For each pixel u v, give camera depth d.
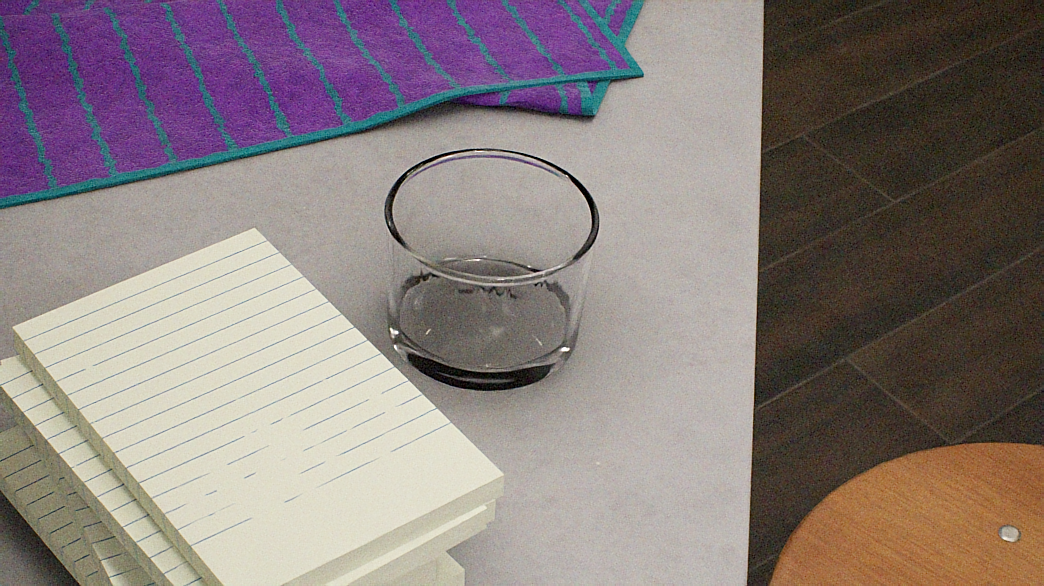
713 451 0.765
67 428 0.672
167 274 0.722
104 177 0.861
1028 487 1.160
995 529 1.133
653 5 0.999
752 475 1.881
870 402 1.968
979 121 2.350
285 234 0.844
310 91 0.910
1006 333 2.062
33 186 0.853
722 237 0.863
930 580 1.101
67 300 0.803
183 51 0.923
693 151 0.908
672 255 0.851
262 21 0.950
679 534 0.731
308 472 0.654
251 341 0.699
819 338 2.034
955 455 1.175
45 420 0.674
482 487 0.655
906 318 2.068
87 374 0.680
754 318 0.825
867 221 2.186
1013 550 1.122
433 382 0.782
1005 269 2.142
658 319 0.820
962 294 2.104
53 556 0.700
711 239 0.862
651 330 0.814
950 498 1.149
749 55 0.972
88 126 0.887
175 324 0.702
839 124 2.321
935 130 2.328
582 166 0.894
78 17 0.933
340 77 0.917
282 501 0.643
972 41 2.484
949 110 2.362
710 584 0.714
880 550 1.115
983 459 1.174
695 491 0.748
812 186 2.227
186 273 0.723
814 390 1.975
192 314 0.707
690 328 0.817
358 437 0.668
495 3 0.978
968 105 2.374
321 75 0.917
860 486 1.150
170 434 0.662
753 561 1.799
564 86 0.929
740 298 0.834
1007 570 1.111
